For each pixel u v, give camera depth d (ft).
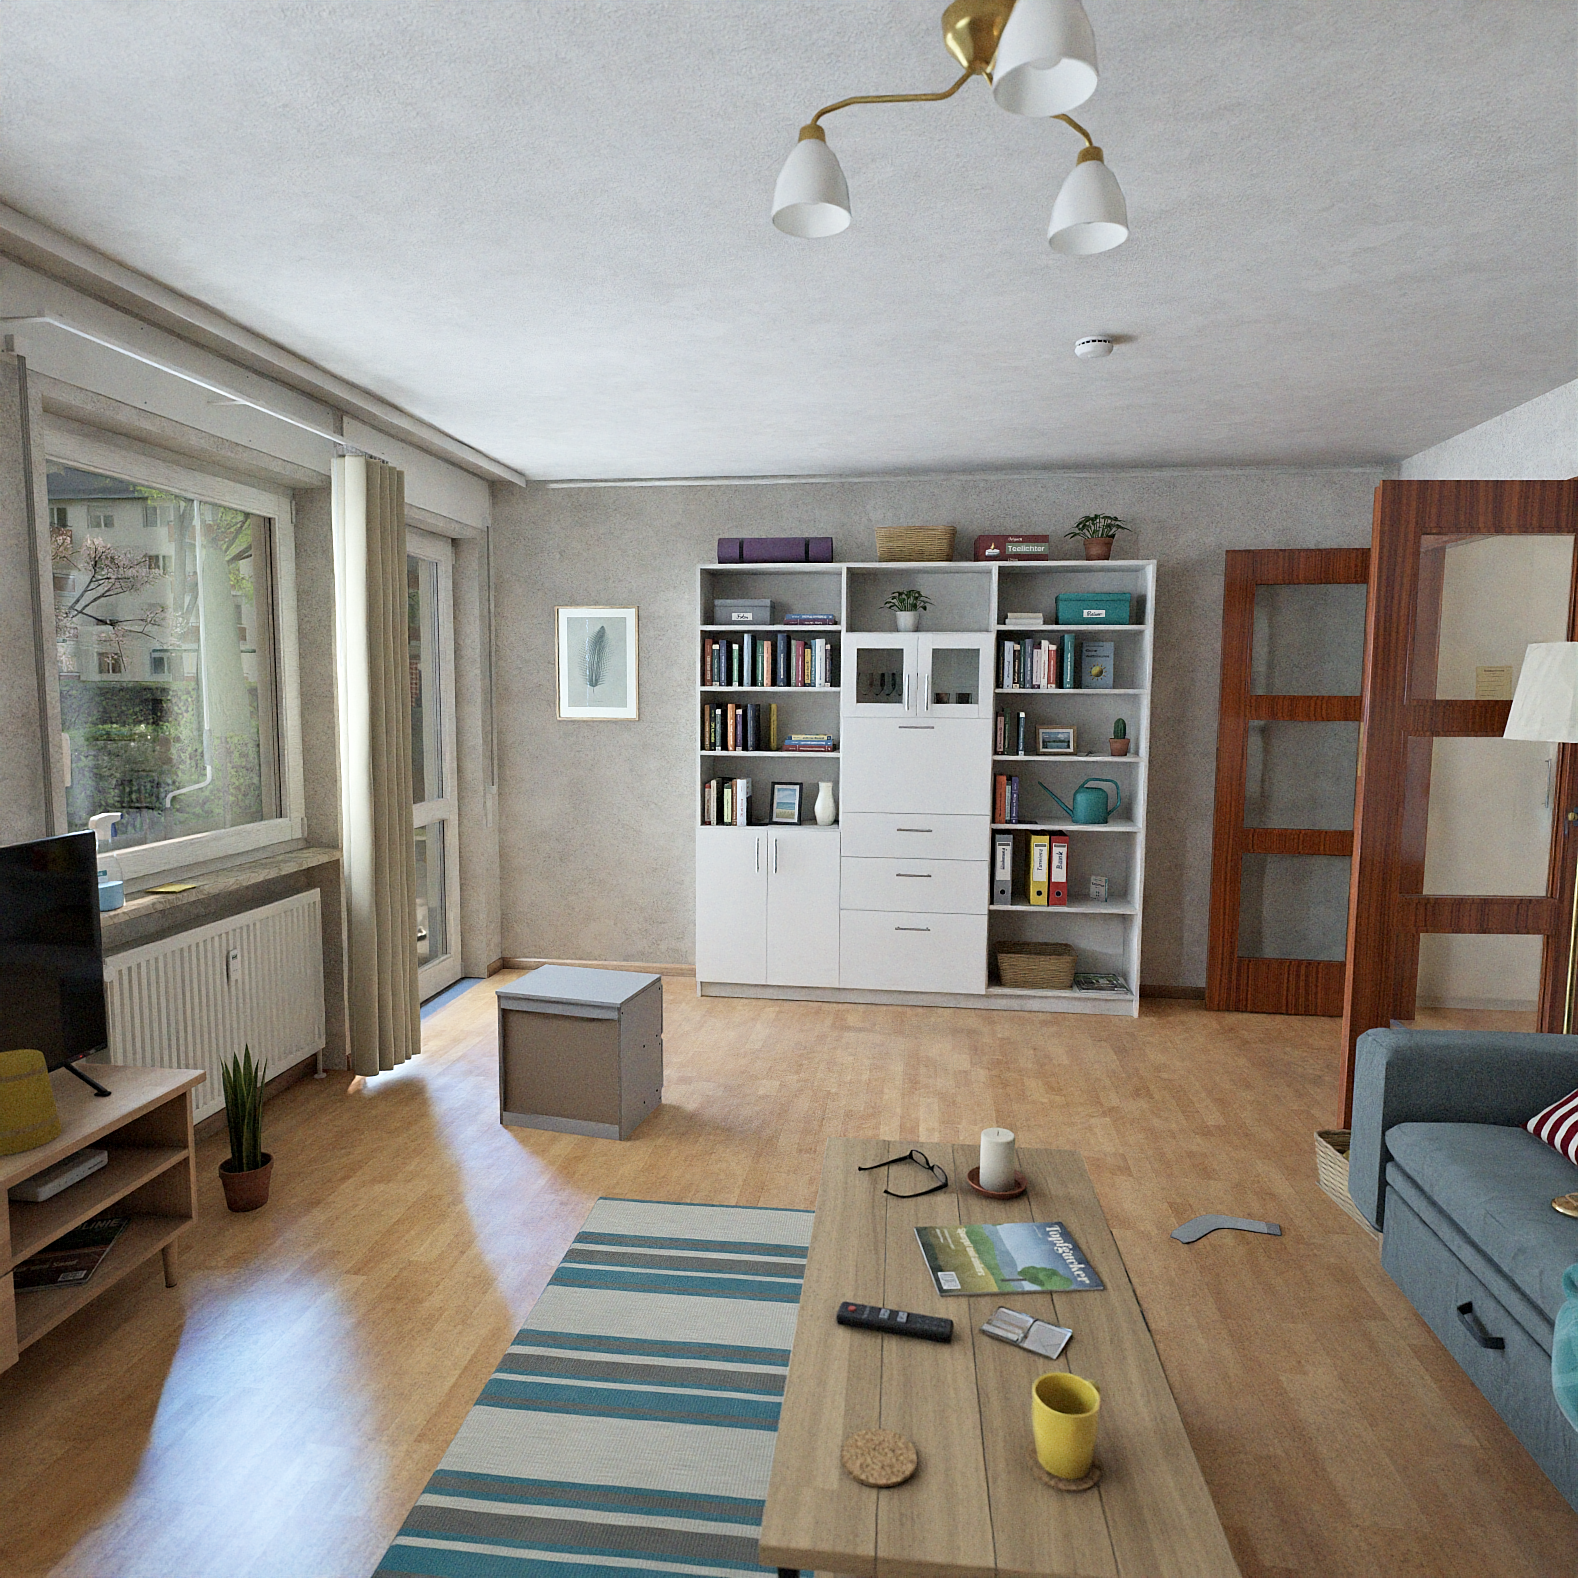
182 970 9.936
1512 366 10.365
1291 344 9.748
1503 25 5.049
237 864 11.252
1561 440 11.001
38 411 8.138
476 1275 8.335
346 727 11.823
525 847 17.089
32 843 7.350
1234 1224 9.179
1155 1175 10.123
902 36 5.166
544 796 16.962
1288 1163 10.398
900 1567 3.888
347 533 11.501
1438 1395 6.995
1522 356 10.052
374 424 13.008
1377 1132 8.292
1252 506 15.112
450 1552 5.647
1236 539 15.183
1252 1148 10.732
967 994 15.318
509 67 5.449
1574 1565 5.643
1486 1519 5.952
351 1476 6.216
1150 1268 8.501
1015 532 15.588
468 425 13.026
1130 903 15.274
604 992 10.987
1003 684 14.824
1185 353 10.031
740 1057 13.252
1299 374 10.677
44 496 8.208
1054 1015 15.034
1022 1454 4.412
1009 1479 4.272
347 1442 6.494
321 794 12.416
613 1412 6.741
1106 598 14.598
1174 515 15.266
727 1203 9.519
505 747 16.972
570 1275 8.299
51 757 8.321
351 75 5.530
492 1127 11.113
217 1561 5.609
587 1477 6.186
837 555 15.970
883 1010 15.212
